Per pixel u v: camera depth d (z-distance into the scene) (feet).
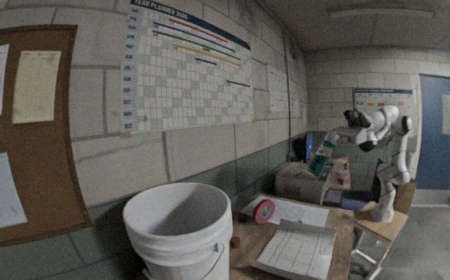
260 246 2.094
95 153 1.338
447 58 2.176
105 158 1.427
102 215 1.349
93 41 1.167
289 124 5.462
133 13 1.437
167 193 1.793
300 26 5.026
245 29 3.303
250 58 3.464
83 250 1.077
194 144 2.398
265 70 4.077
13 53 0.441
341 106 6.846
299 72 6.778
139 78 1.667
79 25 0.986
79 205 1.124
